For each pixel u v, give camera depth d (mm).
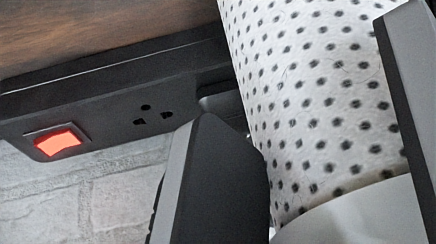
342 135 70
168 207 65
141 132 249
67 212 259
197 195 66
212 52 212
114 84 214
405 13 53
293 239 69
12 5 196
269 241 79
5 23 204
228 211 70
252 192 78
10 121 218
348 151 68
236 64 104
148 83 212
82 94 215
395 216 58
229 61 208
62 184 271
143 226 246
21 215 264
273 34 88
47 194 269
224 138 78
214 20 226
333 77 75
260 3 94
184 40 220
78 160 278
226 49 211
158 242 62
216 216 68
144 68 216
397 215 58
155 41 224
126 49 225
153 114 235
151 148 273
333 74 76
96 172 271
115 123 236
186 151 71
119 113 228
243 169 79
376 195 61
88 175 271
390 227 58
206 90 217
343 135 70
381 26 54
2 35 210
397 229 57
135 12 212
